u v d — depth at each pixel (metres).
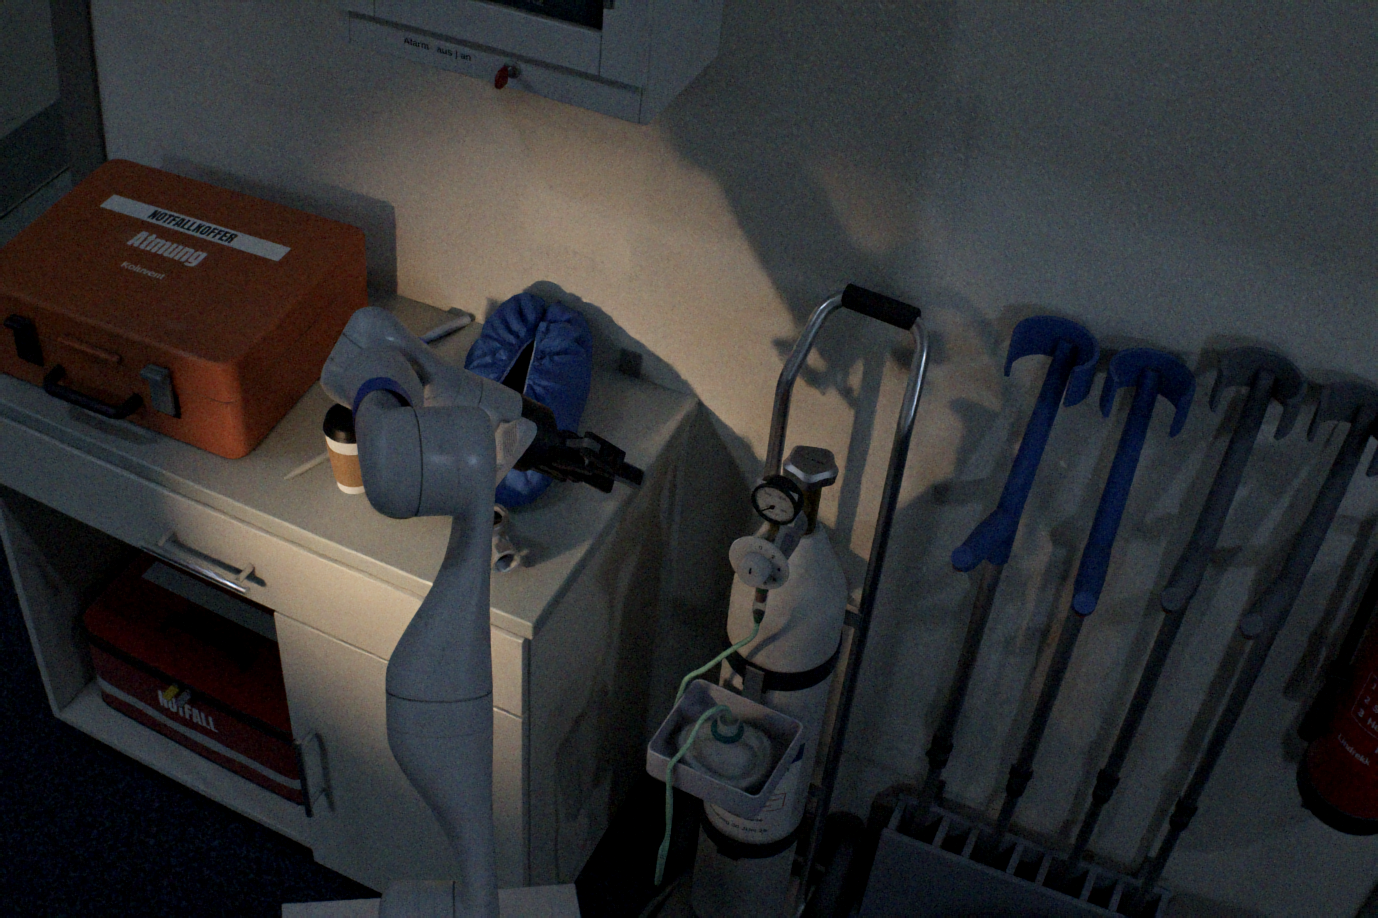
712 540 2.363
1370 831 1.963
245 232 2.144
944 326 1.985
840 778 2.563
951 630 2.278
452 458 1.367
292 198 2.299
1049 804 2.409
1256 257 1.755
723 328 2.126
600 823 2.517
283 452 2.067
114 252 2.092
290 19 2.105
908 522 2.193
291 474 2.028
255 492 2.009
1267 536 1.967
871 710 2.441
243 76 2.198
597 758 2.376
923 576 2.240
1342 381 1.753
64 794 2.581
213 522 2.032
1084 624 2.173
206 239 2.127
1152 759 2.269
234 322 2.002
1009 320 1.941
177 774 2.536
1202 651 2.116
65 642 2.556
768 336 2.104
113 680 2.556
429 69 2.065
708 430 2.241
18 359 2.090
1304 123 1.637
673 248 2.081
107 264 2.072
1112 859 2.426
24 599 2.417
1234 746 2.191
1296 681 2.080
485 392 1.726
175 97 2.275
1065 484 2.050
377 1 1.773
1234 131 1.678
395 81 2.098
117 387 2.039
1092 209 1.807
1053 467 2.042
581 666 2.154
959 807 2.493
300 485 2.026
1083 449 2.007
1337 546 1.931
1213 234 1.761
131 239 2.116
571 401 2.086
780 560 1.834
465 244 2.219
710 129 1.952
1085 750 2.312
